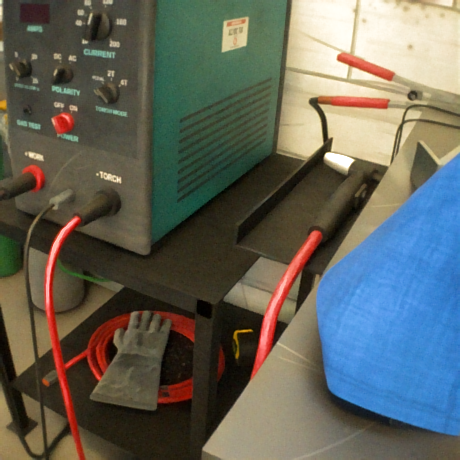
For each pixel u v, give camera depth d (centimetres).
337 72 112.9
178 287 74.2
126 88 67.1
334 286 27.1
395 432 24.1
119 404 107.1
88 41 64.1
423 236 24.0
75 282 161.8
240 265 80.1
